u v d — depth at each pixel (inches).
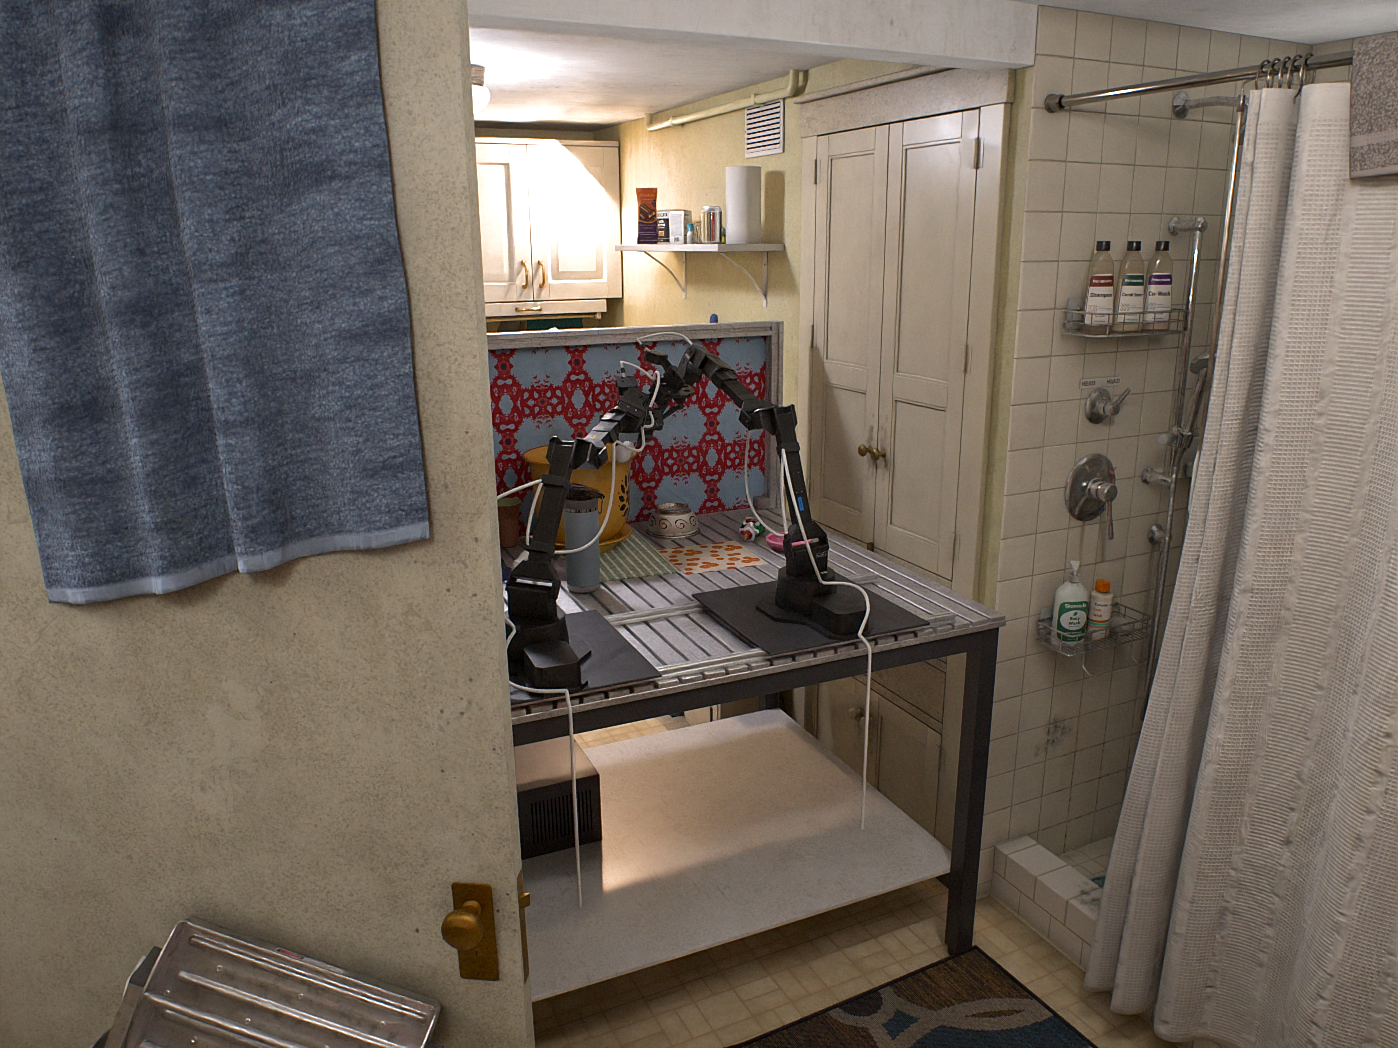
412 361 45.63
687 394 96.68
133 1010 52.37
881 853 97.89
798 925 101.70
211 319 44.25
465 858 52.70
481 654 49.34
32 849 55.47
